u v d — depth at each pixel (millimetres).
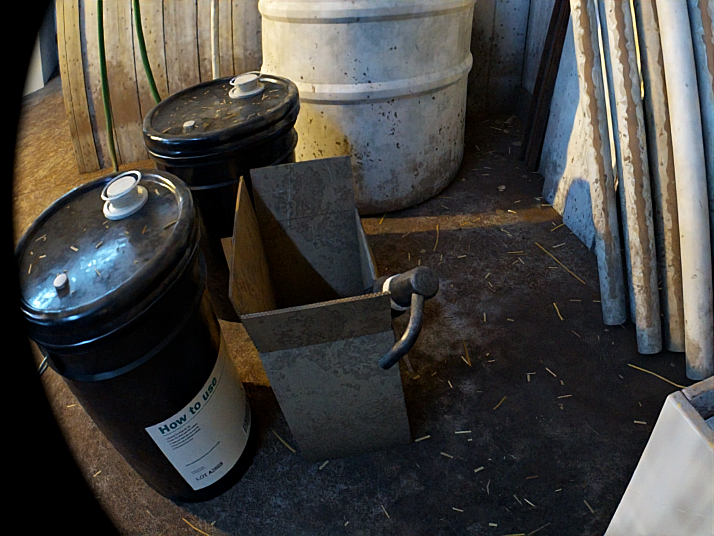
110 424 336
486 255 1077
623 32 807
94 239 364
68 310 265
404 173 1110
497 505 596
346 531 508
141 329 346
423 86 1034
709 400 148
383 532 523
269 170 648
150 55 1053
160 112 655
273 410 641
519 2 1590
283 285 727
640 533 165
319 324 471
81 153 1015
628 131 826
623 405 782
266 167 644
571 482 646
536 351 863
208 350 465
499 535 556
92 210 402
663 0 760
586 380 820
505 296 975
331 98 946
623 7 803
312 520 506
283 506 509
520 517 585
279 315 430
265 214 661
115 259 352
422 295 486
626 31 808
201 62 1166
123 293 313
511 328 903
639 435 732
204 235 666
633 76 817
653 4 807
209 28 1132
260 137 657
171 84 1137
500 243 1121
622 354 883
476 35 1581
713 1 778
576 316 954
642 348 871
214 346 486
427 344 835
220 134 599
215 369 478
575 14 865
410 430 678
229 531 441
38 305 258
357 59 929
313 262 738
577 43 873
